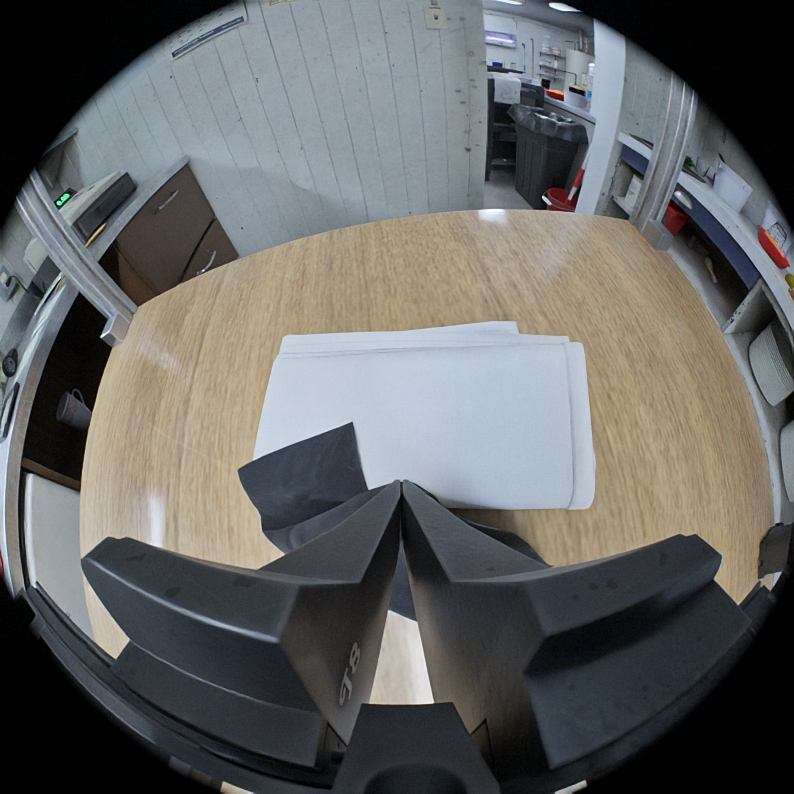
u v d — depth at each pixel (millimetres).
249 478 191
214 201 825
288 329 284
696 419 191
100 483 235
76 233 353
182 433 249
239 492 219
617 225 323
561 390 150
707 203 378
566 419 144
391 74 514
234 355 280
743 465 155
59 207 316
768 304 352
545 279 278
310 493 180
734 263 380
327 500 194
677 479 174
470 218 335
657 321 243
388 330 268
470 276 287
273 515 203
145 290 581
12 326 287
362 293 292
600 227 319
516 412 157
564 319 254
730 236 349
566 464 135
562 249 298
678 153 154
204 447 239
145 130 405
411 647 158
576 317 254
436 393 174
